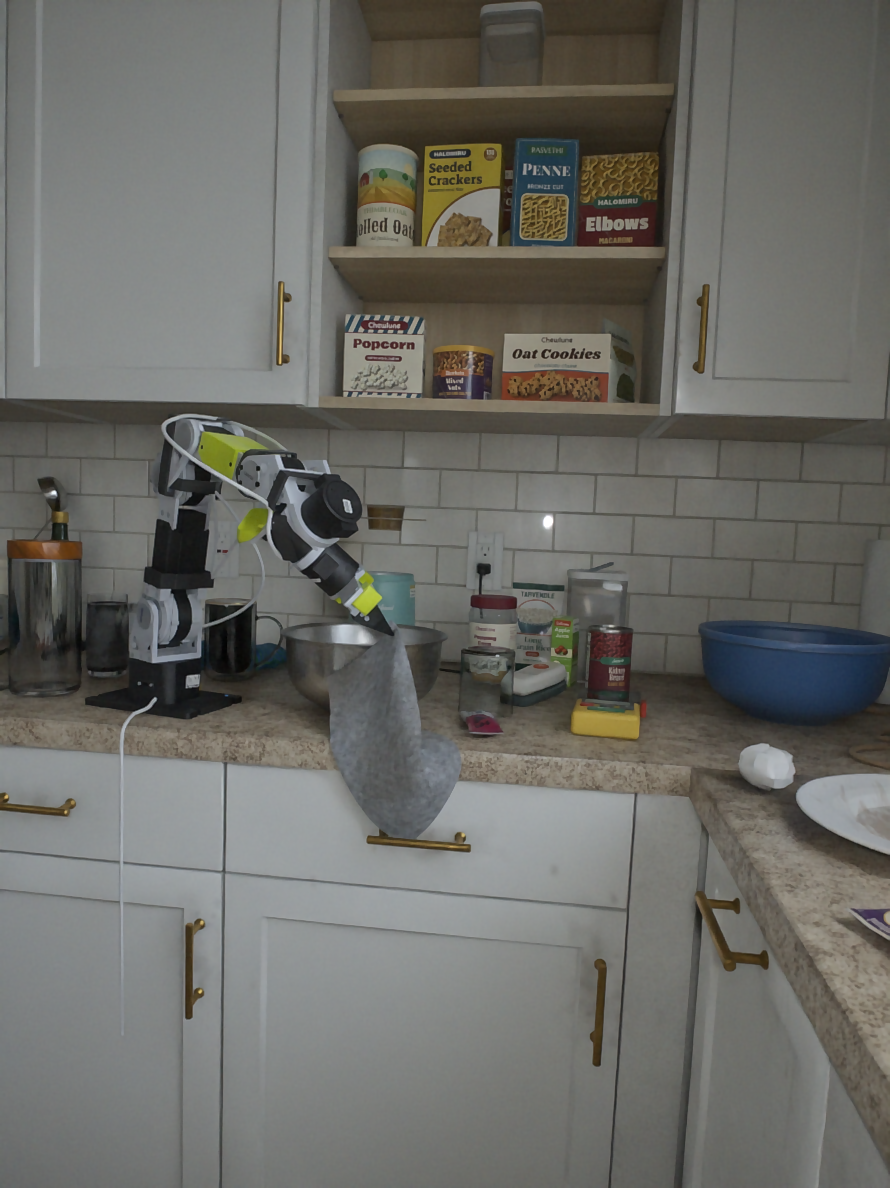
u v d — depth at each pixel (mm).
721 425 1334
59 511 1657
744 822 776
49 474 1695
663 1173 1014
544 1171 1041
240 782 1038
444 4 1426
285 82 1258
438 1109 1051
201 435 1036
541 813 995
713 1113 828
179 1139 1100
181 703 1134
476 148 1334
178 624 1120
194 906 1059
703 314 1179
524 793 995
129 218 1313
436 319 1574
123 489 1678
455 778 983
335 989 1054
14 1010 1113
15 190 1324
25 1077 1120
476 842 1007
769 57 1180
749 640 1139
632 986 999
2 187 1326
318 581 974
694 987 1012
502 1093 1039
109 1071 1104
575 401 1327
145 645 1126
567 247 1278
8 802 1079
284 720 1100
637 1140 1014
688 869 979
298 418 1470
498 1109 1041
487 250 1293
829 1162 498
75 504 1694
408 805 968
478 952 1027
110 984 1092
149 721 1065
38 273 1337
